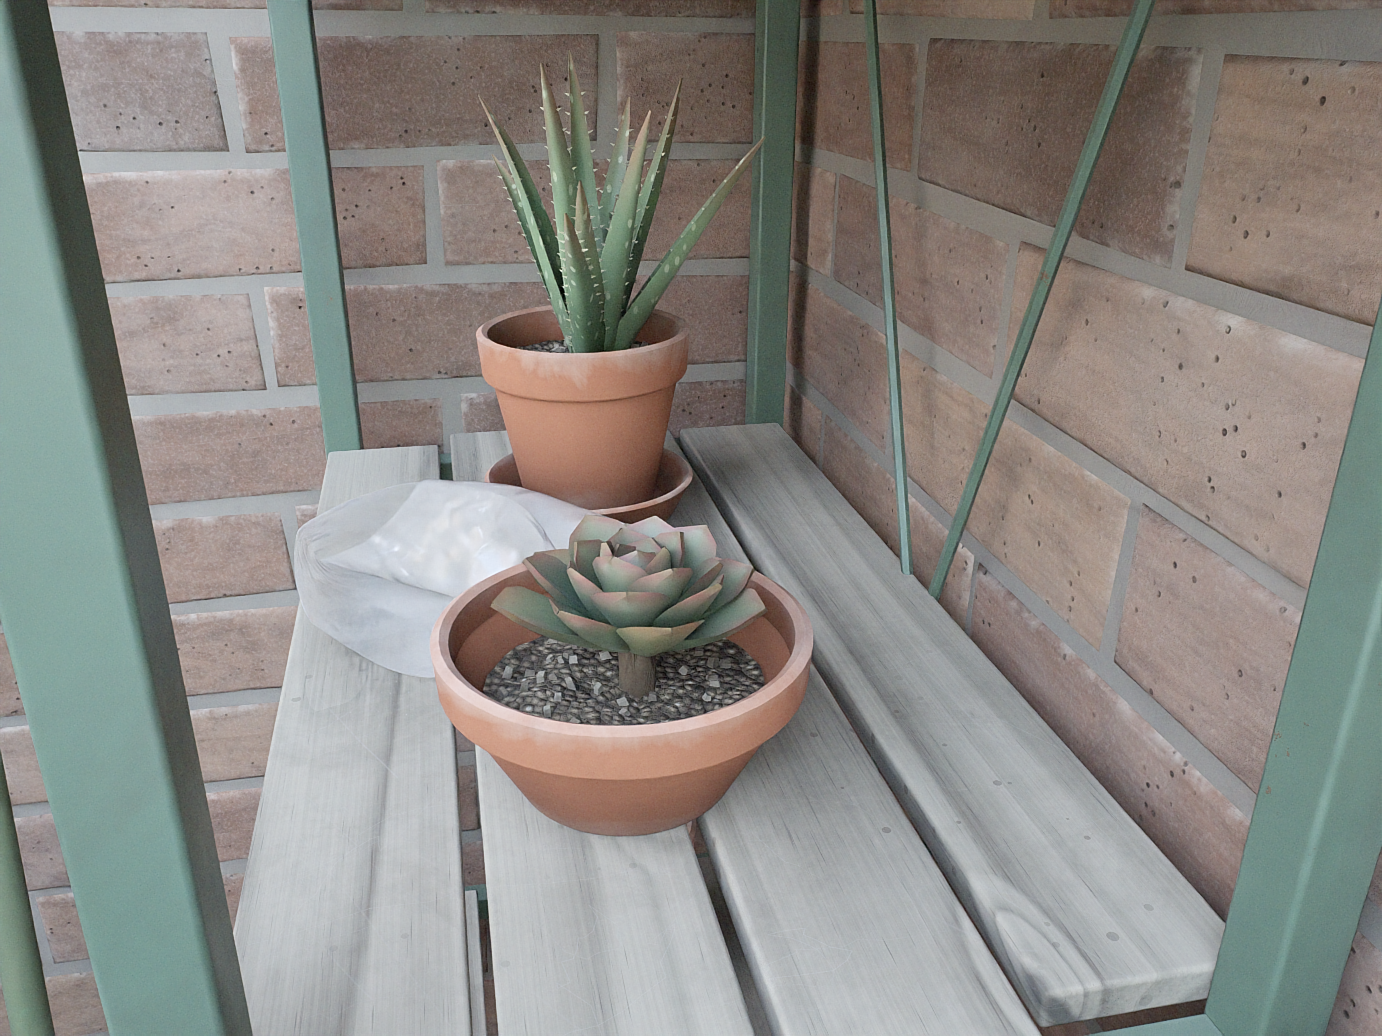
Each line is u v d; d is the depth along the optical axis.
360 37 0.683
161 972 0.228
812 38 0.709
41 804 0.835
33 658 0.198
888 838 0.381
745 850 0.375
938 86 0.537
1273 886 0.301
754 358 0.758
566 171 0.533
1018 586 0.504
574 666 0.409
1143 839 0.382
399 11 0.683
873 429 0.656
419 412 0.779
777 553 0.584
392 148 0.711
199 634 0.806
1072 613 0.459
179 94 0.674
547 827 0.386
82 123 0.670
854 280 0.666
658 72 0.724
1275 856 0.299
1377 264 0.295
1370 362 0.255
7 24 0.161
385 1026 0.310
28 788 0.825
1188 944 0.339
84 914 0.220
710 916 0.348
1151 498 0.403
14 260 0.173
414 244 0.735
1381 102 0.290
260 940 0.338
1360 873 0.293
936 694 0.463
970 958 0.333
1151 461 0.395
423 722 0.443
